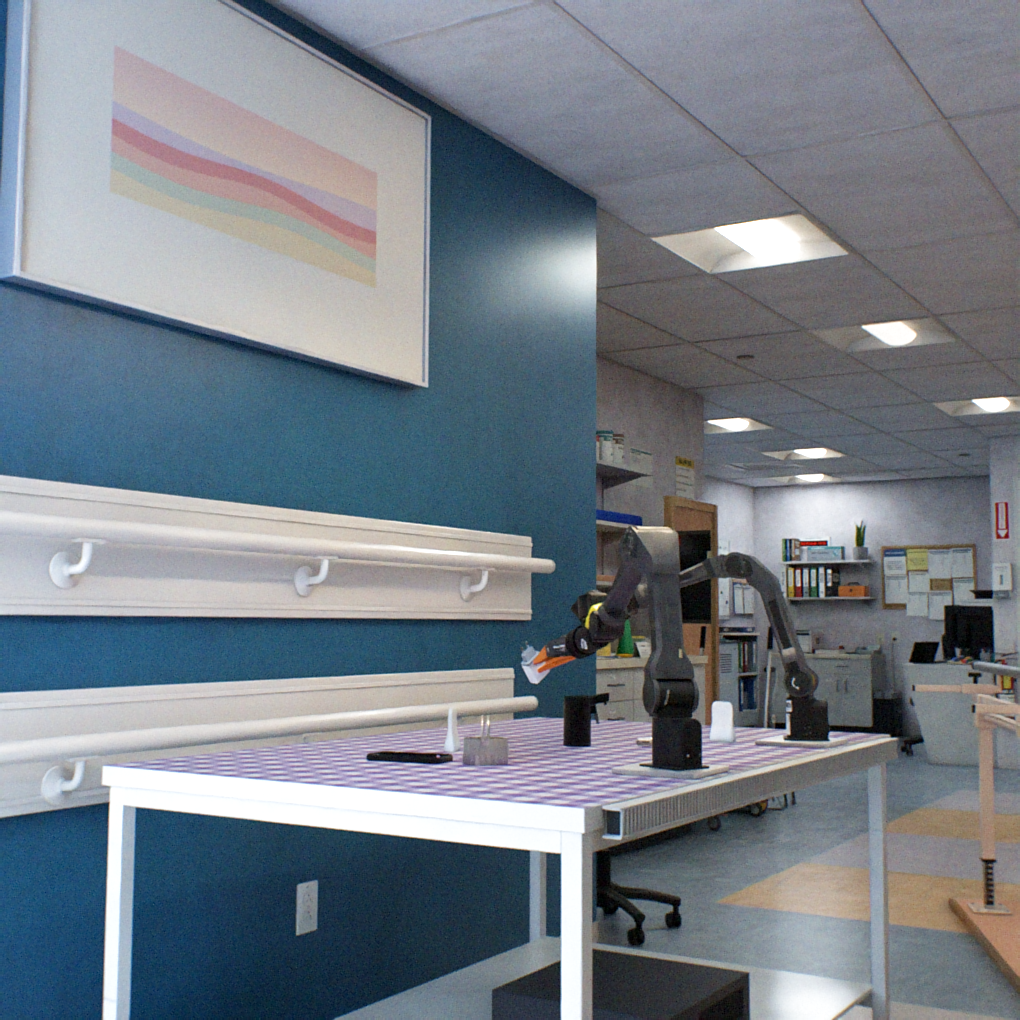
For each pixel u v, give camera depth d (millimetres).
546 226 4193
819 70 3455
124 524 2519
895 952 4306
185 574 2758
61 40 2513
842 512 13396
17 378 2441
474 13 3144
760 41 3286
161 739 2571
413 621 3485
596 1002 2560
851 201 4524
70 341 2550
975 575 12662
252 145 2963
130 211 2644
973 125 3828
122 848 2321
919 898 5162
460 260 3753
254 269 2952
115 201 2612
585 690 4291
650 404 7697
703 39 3277
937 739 10235
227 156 2891
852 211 4633
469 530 3700
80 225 2534
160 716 2682
